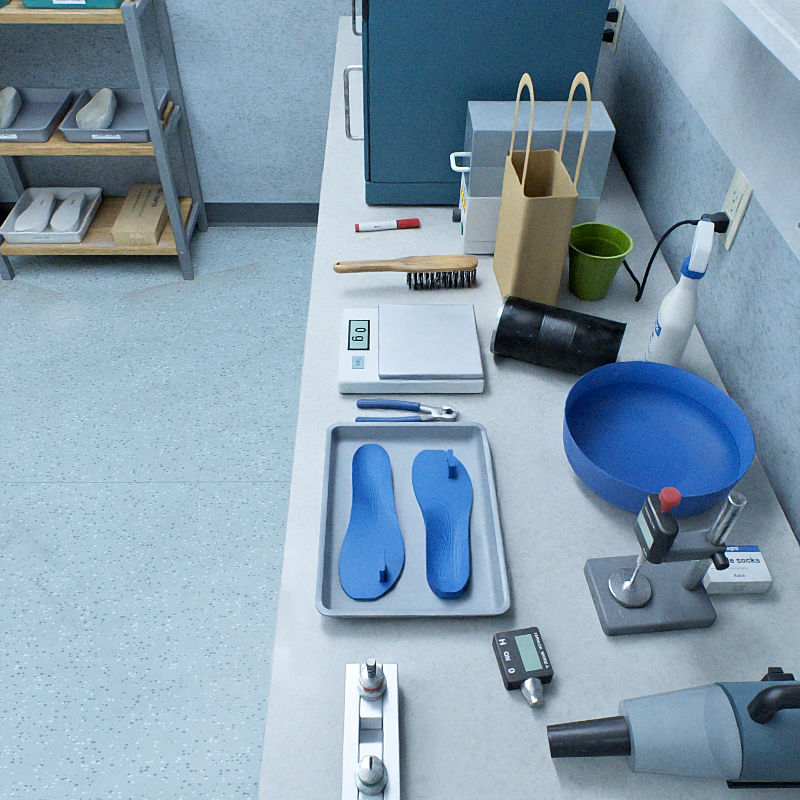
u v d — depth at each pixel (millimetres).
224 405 2306
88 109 2485
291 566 981
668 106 1517
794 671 886
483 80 1415
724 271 1273
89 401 2314
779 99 1097
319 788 791
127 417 2267
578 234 1373
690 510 986
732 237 1233
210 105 2675
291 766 806
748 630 922
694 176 1393
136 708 1647
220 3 2435
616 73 1849
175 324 2579
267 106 2680
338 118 1915
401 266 1363
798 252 1048
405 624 924
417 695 862
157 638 1764
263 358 2460
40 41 2513
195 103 2669
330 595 949
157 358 2456
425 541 1008
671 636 916
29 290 2708
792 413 1064
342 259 1474
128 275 2778
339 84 2064
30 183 2885
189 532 1975
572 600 949
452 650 901
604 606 919
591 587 949
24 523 1991
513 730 835
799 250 1046
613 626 901
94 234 2717
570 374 1245
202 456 2161
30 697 1663
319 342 1298
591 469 1002
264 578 1879
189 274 2738
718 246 1295
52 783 1537
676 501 791
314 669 883
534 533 1021
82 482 2090
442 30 1351
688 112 1419
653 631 916
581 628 922
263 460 2152
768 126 1128
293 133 2753
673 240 1493
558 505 1055
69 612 1809
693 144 1397
